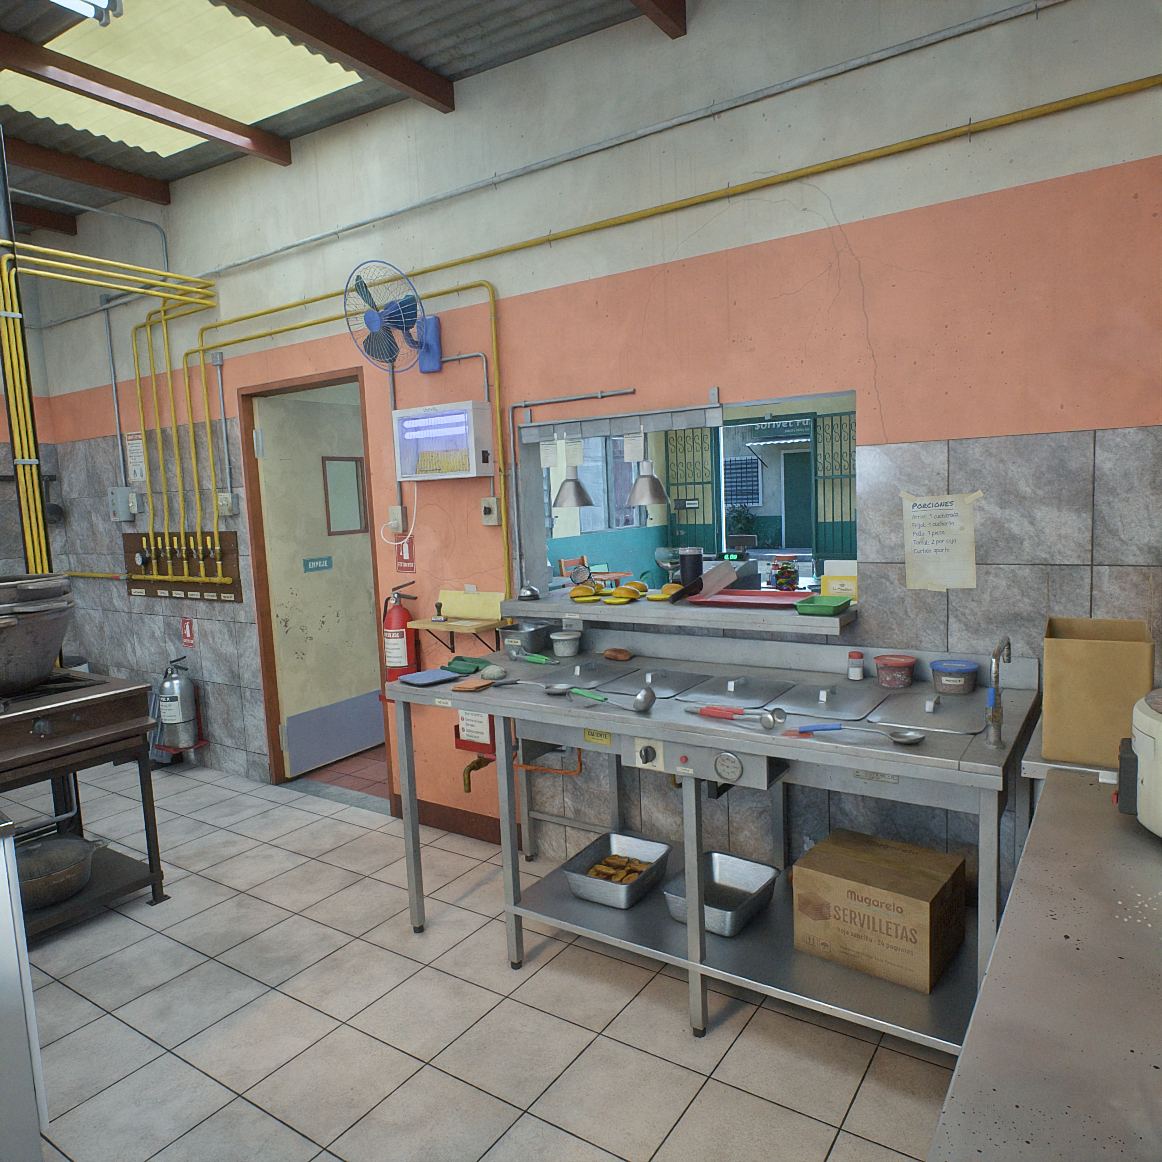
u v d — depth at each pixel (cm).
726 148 259.8
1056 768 163.3
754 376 263.3
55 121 353.2
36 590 287.1
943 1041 184.9
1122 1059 81.1
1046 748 165.8
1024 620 228.1
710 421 272.2
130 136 372.4
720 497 831.3
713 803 289.6
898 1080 202.9
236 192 397.4
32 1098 184.6
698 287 270.4
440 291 327.3
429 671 277.5
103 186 401.9
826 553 766.7
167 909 306.4
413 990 249.0
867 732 196.0
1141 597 212.3
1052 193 213.0
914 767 179.0
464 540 340.9
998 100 217.3
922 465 238.2
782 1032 222.5
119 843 369.5
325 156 360.5
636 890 249.8
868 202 238.1
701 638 282.6
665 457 838.9
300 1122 197.9
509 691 252.9
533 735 261.6
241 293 404.2
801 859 224.6
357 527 519.9
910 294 234.7
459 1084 208.3
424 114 326.6
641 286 282.0
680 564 303.0
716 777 208.8
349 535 470.4
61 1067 221.4
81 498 517.3
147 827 308.8
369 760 472.0
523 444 322.2
